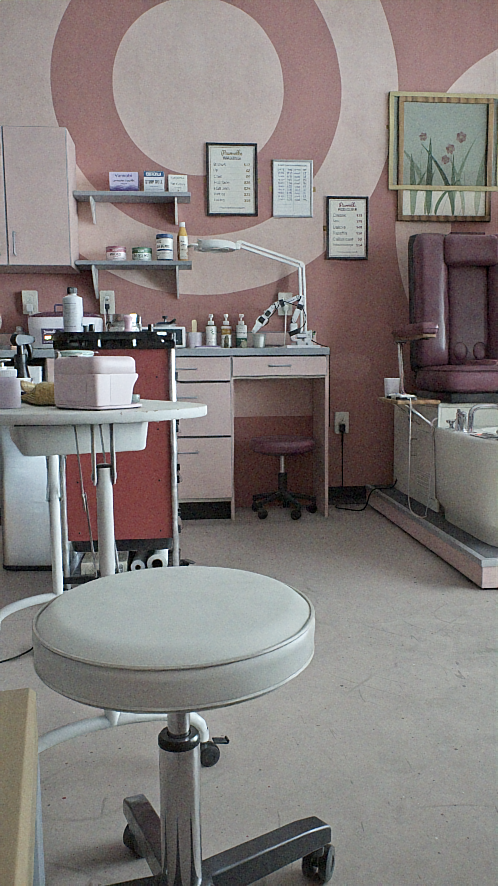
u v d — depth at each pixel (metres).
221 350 3.410
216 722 1.537
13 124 3.552
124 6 3.539
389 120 3.711
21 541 2.682
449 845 1.137
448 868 1.085
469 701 1.621
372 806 1.239
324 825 1.043
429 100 3.717
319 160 3.716
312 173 3.708
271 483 3.889
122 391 1.224
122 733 1.494
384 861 1.102
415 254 3.472
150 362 2.238
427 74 3.719
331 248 3.765
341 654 1.891
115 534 2.290
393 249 3.806
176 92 3.609
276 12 3.611
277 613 0.789
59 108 3.564
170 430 2.262
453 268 3.481
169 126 3.624
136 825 1.036
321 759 1.388
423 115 3.732
